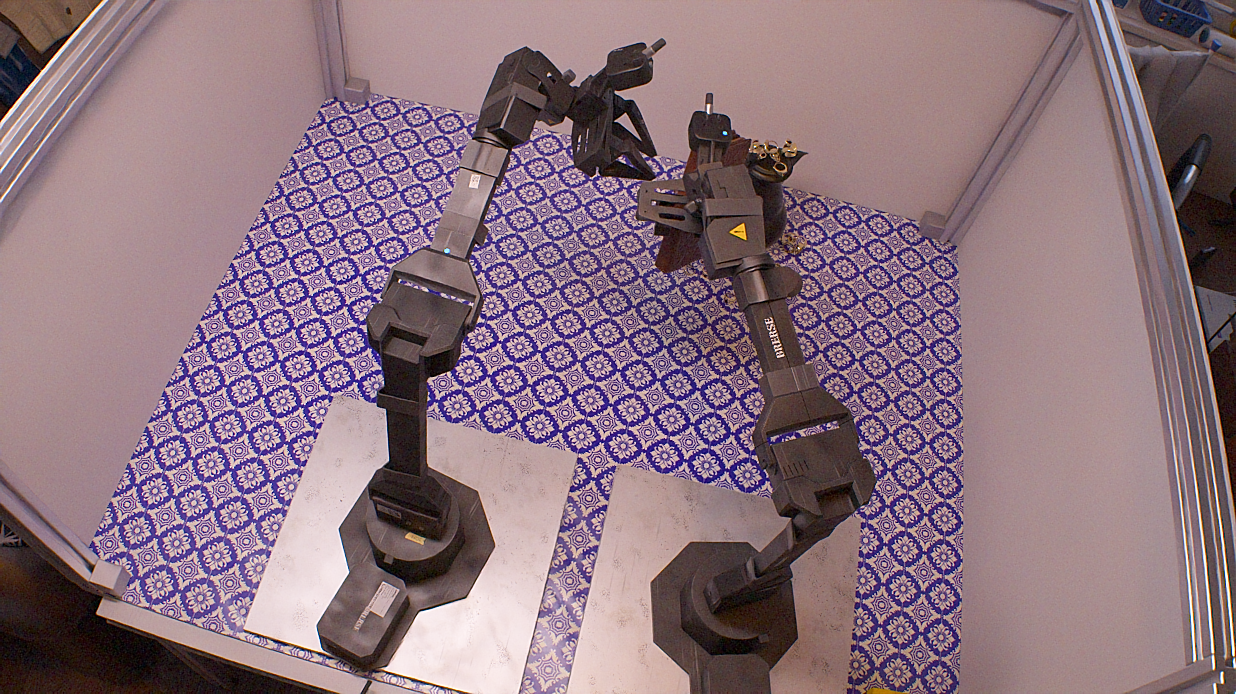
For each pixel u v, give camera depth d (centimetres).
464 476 129.0
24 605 123.3
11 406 92.4
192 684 171.7
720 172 94.3
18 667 166.5
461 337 90.8
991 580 120.3
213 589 115.8
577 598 122.2
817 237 163.8
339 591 112.2
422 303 92.0
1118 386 99.0
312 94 161.2
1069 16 123.4
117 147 103.0
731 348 148.0
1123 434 95.5
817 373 147.4
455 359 91.2
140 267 115.9
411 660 113.8
